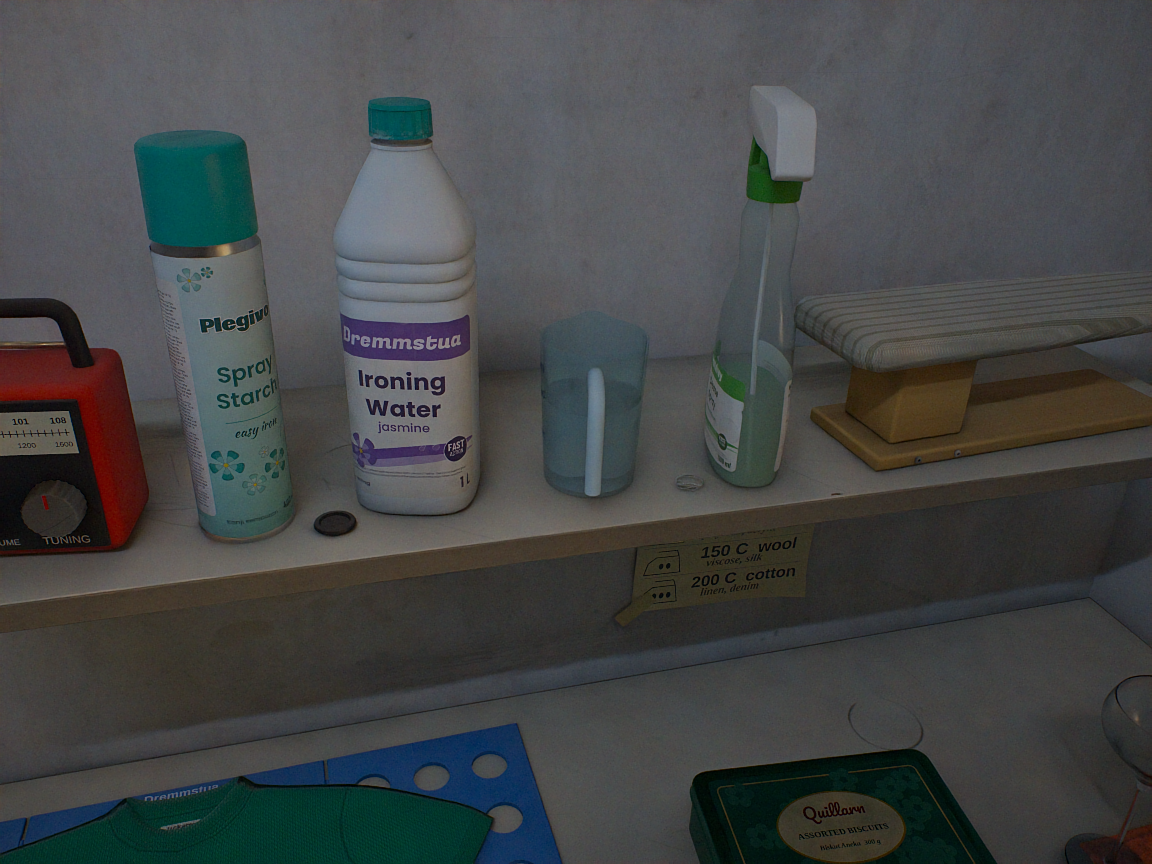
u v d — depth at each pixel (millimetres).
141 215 682
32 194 657
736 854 738
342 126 692
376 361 551
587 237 782
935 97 810
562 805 851
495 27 689
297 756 893
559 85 720
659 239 801
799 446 706
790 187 574
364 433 577
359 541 577
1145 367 1024
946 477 670
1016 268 916
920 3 768
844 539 1020
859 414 715
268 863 778
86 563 548
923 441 693
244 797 838
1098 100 855
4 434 506
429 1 669
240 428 538
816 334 667
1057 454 707
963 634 1084
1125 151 888
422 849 794
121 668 850
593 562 941
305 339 757
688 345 856
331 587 563
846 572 1044
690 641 1028
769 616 1043
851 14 757
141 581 534
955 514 1049
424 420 568
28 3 607
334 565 556
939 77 802
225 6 637
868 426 707
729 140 777
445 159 722
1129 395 779
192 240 484
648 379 808
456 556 577
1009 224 891
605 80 728
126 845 789
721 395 633
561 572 936
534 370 817
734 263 831
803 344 890
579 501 626
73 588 527
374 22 666
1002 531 1082
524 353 815
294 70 666
